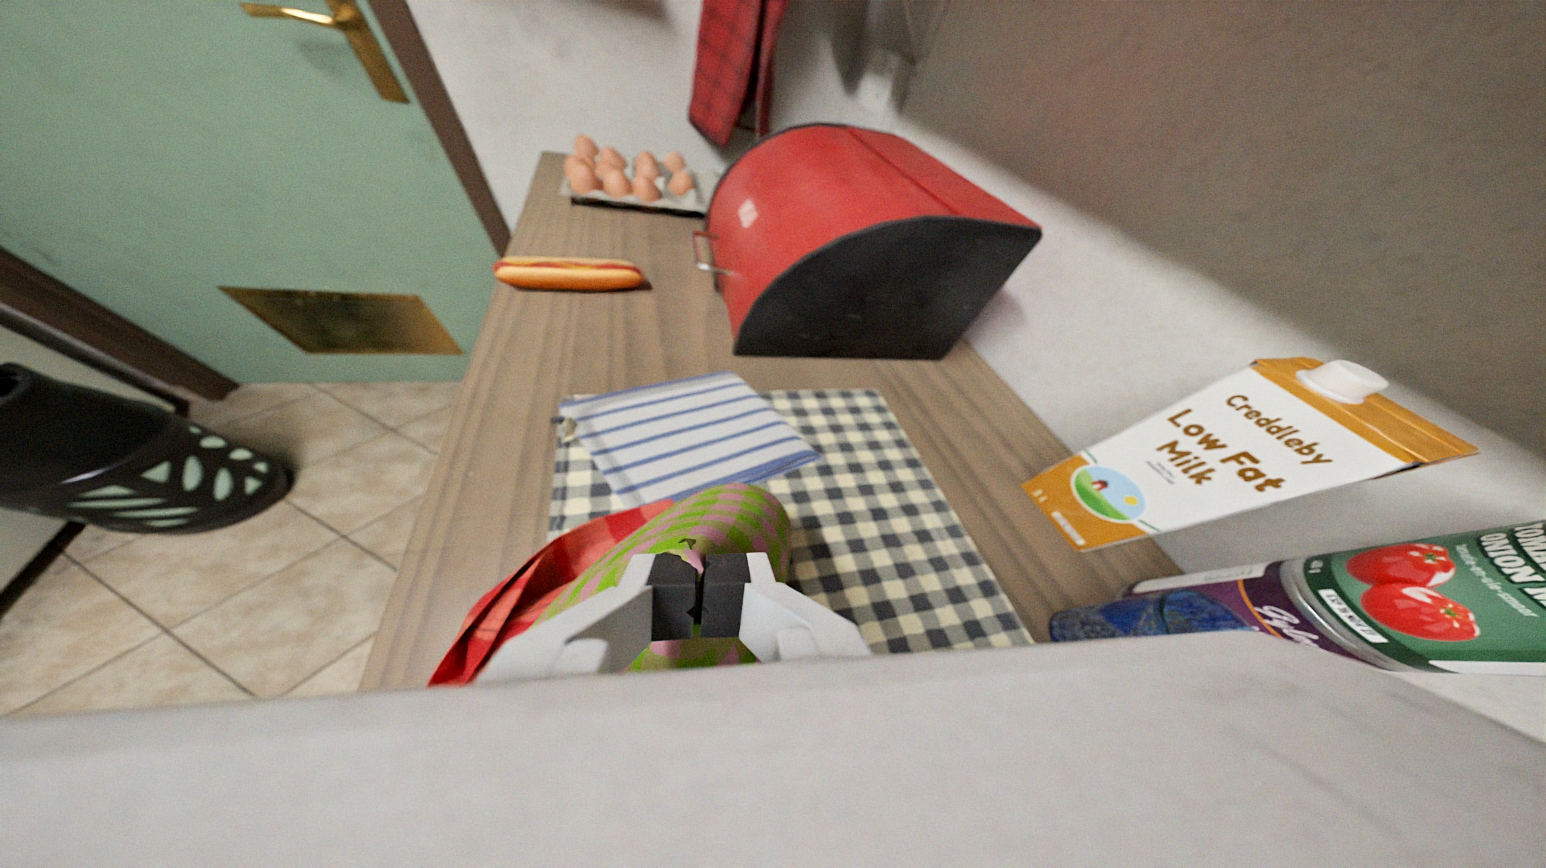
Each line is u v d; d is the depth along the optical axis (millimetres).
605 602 67
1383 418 189
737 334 390
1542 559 147
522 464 286
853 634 63
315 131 736
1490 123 199
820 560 278
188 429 842
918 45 549
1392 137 225
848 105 775
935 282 367
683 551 88
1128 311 362
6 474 656
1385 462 179
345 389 1279
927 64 560
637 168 653
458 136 726
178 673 773
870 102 643
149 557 888
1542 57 186
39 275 846
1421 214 219
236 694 769
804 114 802
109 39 600
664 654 93
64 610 803
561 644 55
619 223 577
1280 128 263
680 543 97
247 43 629
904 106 618
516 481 276
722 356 413
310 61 658
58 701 720
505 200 840
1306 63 250
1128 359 367
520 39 635
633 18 638
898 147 463
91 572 853
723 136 759
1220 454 230
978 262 353
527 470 283
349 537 991
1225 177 291
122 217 797
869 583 273
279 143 741
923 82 572
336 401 1243
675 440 315
